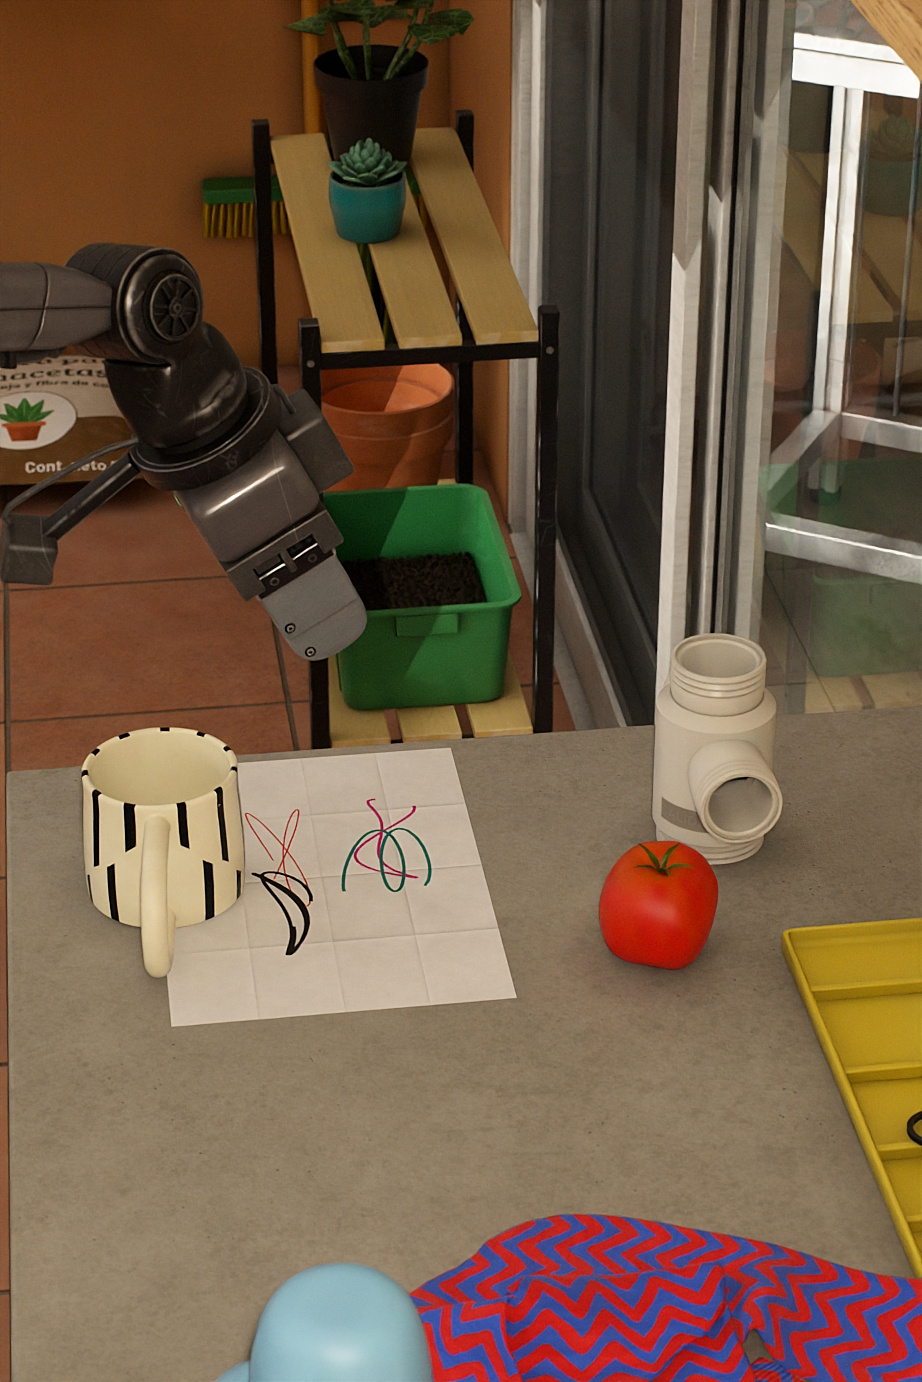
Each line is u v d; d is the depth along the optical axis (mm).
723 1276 1225
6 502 3915
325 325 2909
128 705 3442
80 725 3402
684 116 2663
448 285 4280
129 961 1446
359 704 3147
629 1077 1364
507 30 3547
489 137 3762
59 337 1209
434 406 3387
